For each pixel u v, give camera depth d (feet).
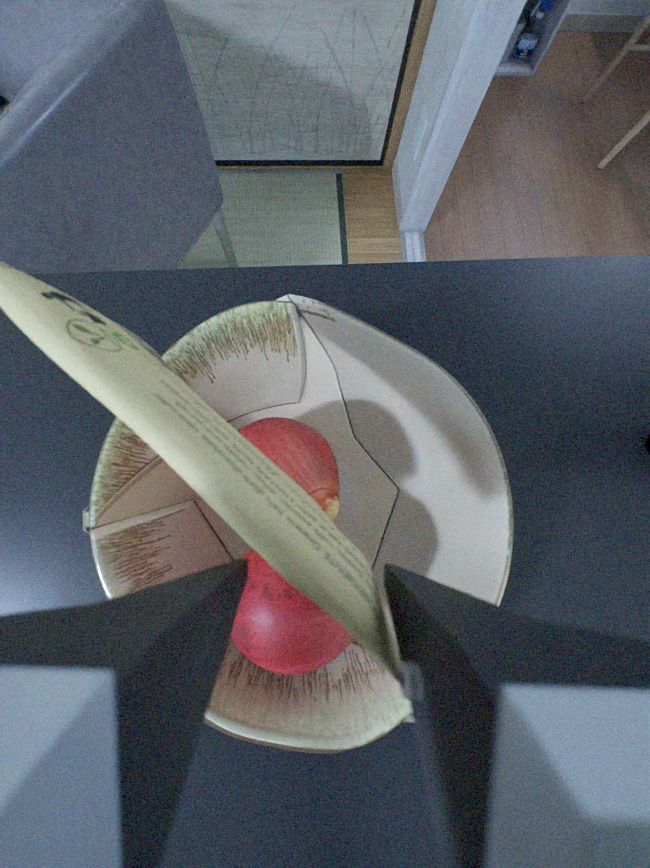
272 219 4.335
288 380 0.733
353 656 0.606
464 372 0.856
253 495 0.248
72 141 1.826
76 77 1.718
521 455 0.821
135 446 0.610
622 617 0.759
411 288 0.896
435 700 0.168
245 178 4.436
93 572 0.730
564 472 0.817
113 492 0.579
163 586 0.213
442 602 0.198
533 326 0.890
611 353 0.884
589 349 0.884
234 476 0.249
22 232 1.828
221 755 0.675
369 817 0.666
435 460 0.701
